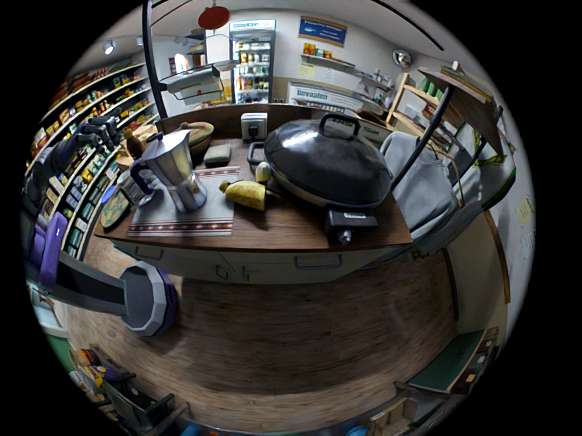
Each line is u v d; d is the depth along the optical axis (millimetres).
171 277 976
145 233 307
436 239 604
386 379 541
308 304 967
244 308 929
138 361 486
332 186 291
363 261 529
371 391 499
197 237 317
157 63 1075
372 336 806
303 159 302
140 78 1068
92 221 1027
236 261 457
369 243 334
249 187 328
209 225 335
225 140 545
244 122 471
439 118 182
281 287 1028
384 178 309
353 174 284
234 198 341
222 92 1802
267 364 716
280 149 332
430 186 328
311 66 1583
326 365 708
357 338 812
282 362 729
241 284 1018
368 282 1055
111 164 1355
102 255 917
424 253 711
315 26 812
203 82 425
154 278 751
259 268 538
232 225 339
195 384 533
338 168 286
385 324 849
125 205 344
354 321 889
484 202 218
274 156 339
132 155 294
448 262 1081
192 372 593
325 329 866
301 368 703
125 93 1016
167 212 346
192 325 810
